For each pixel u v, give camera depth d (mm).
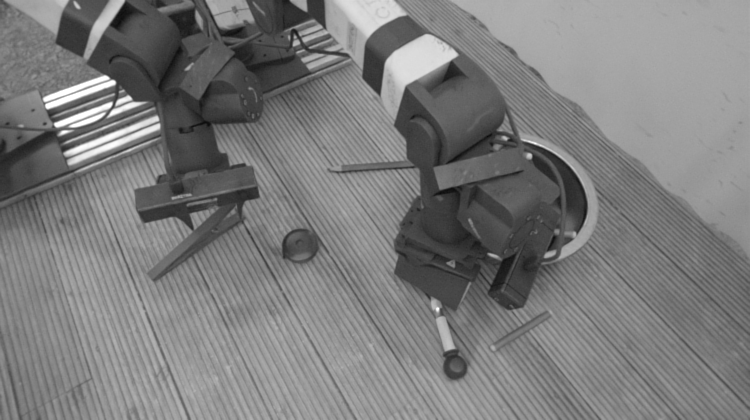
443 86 394
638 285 666
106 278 653
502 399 581
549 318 637
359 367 598
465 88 389
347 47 444
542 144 693
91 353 599
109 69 474
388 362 602
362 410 571
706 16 592
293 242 672
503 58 909
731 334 631
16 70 1956
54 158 714
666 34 646
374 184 747
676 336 628
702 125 661
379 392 582
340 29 437
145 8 483
